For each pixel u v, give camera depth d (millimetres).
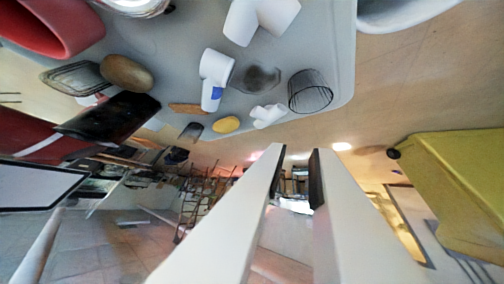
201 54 219
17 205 323
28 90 1397
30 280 1373
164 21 182
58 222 3015
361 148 1680
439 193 1092
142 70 231
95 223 4134
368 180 3310
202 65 187
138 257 2602
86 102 588
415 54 645
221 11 164
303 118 1244
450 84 762
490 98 812
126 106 285
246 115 369
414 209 2882
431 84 776
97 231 3556
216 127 376
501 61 627
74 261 2234
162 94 330
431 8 307
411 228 2734
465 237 934
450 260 2295
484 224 828
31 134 288
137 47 222
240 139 1905
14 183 321
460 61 648
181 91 311
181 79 276
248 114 363
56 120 2135
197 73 256
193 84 285
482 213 820
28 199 337
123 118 275
